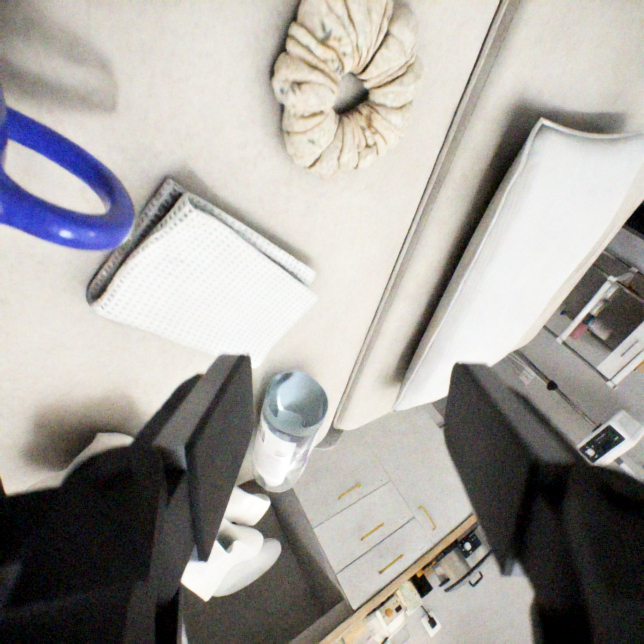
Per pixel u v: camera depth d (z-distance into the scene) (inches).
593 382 93.77
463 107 13.53
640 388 85.37
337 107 9.57
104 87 6.69
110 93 6.79
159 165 8.10
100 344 10.24
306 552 69.26
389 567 62.69
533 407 2.90
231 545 17.47
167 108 7.47
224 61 7.49
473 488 2.84
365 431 81.45
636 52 15.70
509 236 15.26
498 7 11.75
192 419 2.32
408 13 8.21
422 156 12.82
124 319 9.11
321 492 69.20
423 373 21.34
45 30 5.79
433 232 16.67
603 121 17.71
